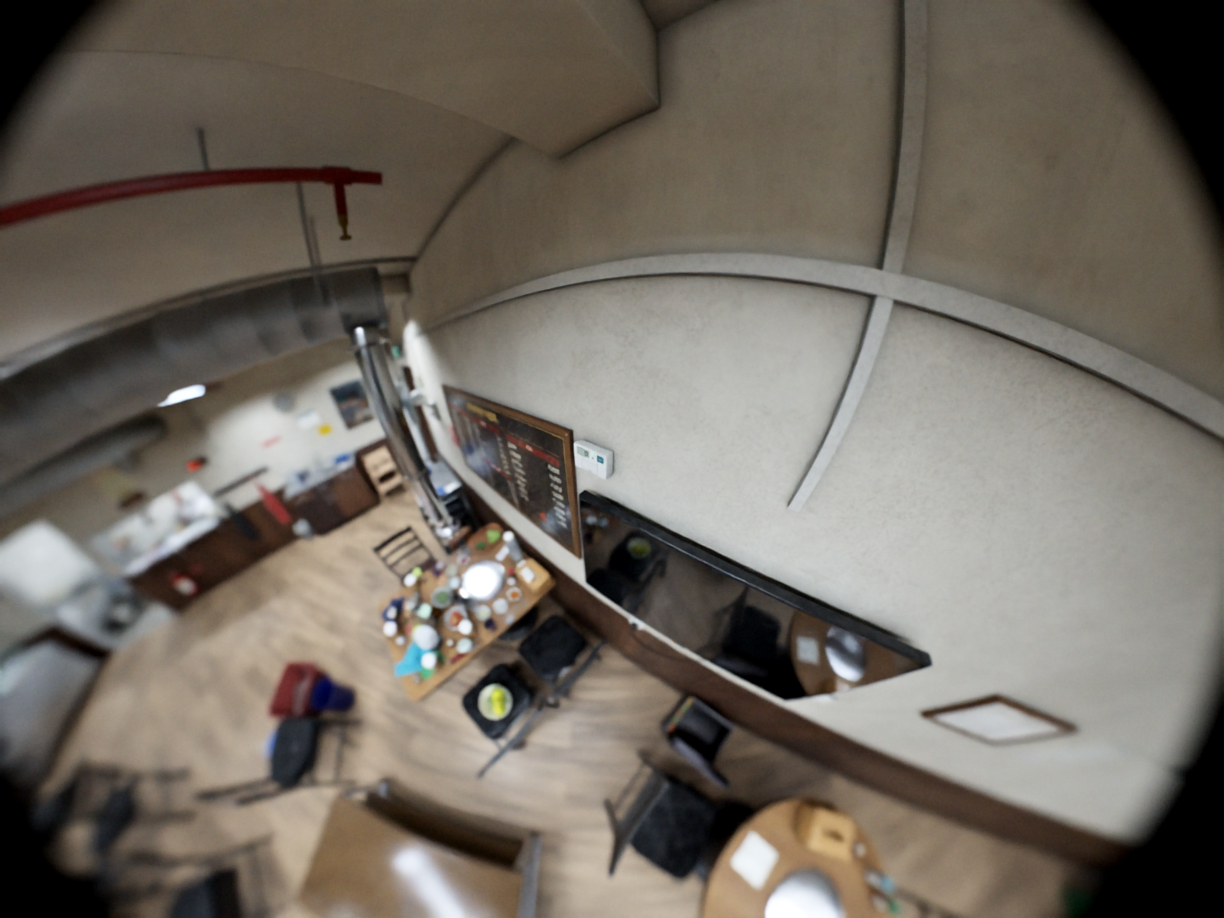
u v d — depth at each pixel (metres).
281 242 0.280
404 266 0.943
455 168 0.338
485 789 0.618
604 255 0.348
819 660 0.297
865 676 0.217
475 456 1.384
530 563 1.434
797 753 0.591
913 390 0.142
